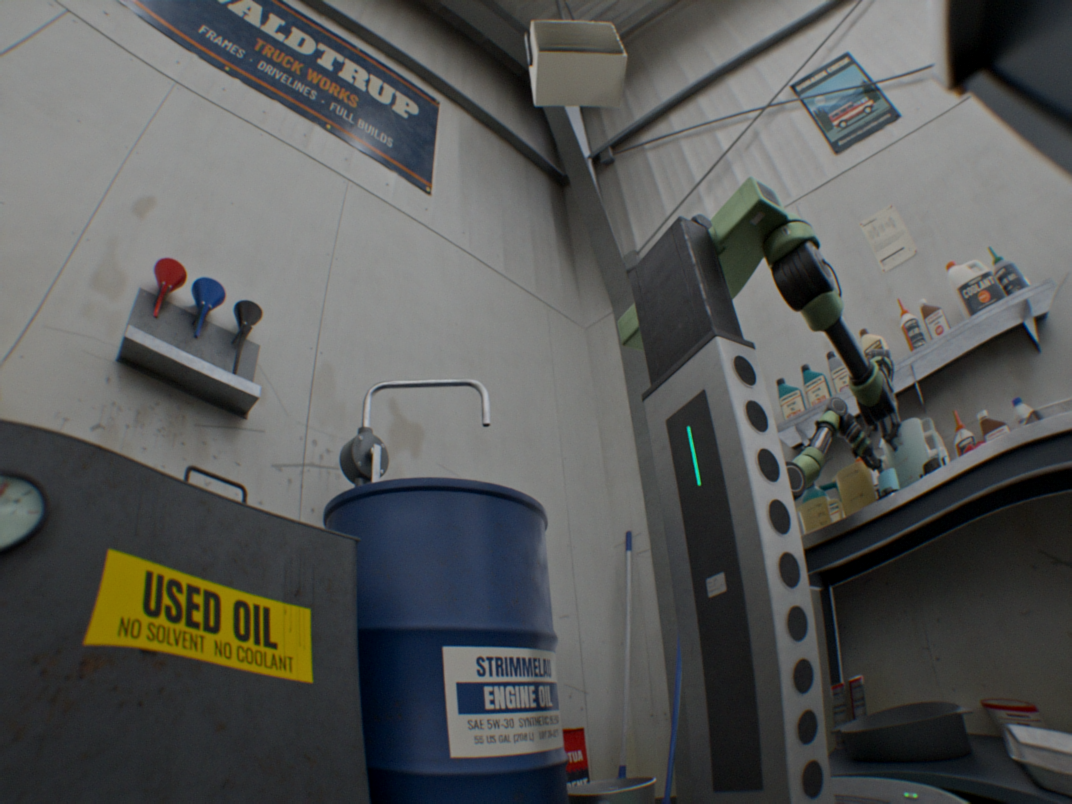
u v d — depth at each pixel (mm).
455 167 2850
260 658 709
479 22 3311
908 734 1097
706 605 949
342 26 2554
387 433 1885
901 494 1244
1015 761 1058
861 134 2242
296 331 1739
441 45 3324
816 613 1839
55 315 1070
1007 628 1320
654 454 1174
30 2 1320
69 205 1177
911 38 2132
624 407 2837
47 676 495
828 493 1975
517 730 992
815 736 722
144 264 1328
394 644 1016
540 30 2744
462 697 977
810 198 2398
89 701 509
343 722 765
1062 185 1558
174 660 595
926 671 1433
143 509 651
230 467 1386
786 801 653
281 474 1514
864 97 2262
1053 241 1525
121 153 1343
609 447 2824
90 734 502
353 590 902
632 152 3400
